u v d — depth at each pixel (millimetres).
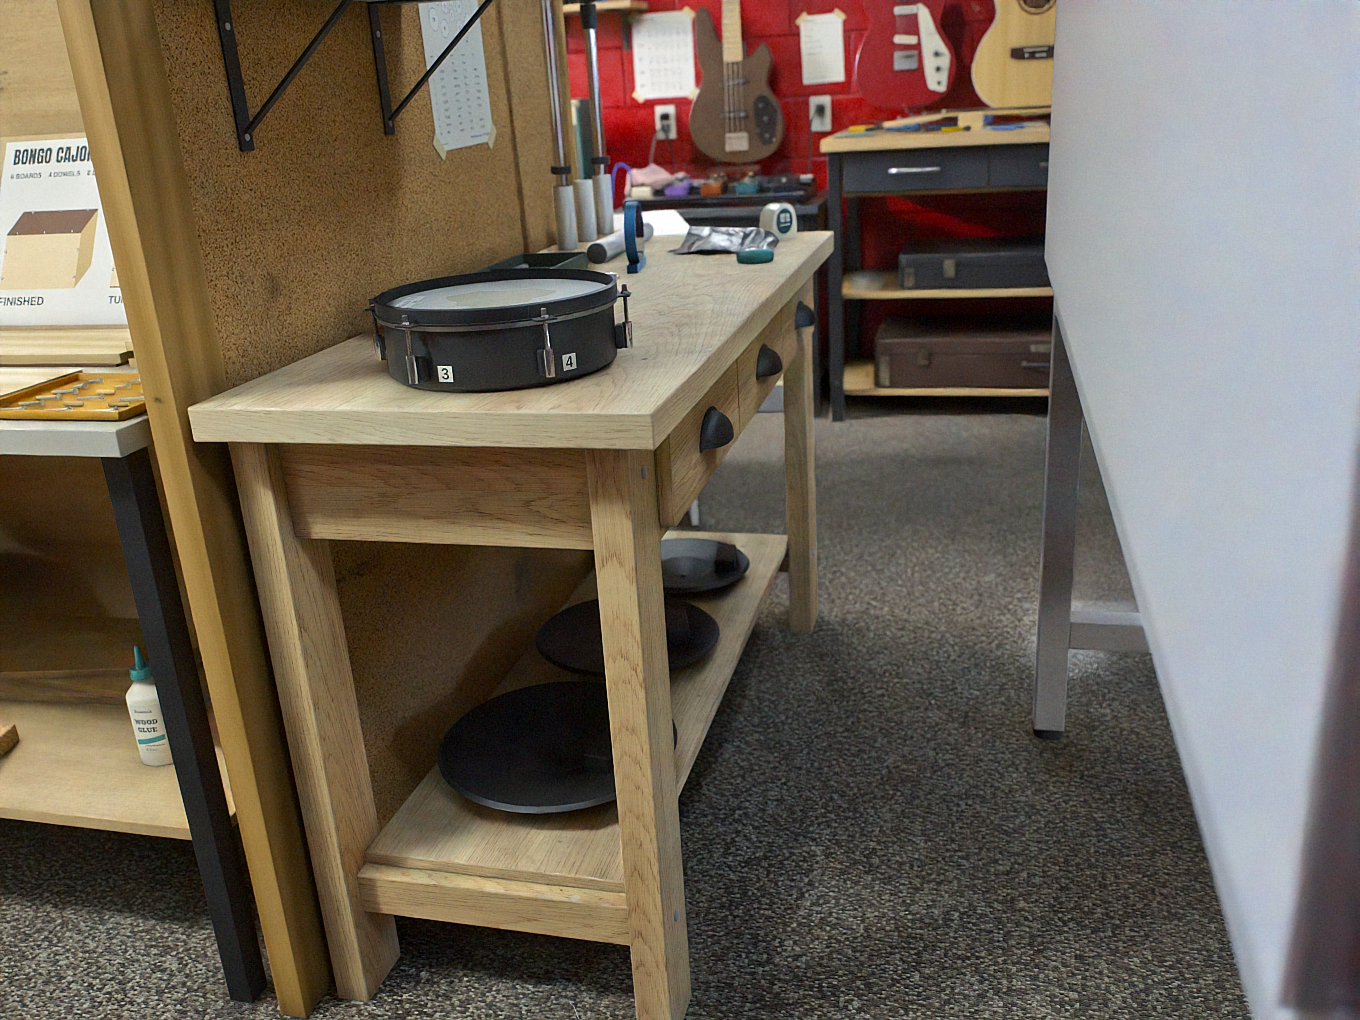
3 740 1667
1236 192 448
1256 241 413
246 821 1385
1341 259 315
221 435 1204
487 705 1705
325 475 1264
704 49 3997
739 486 3326
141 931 1657
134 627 2062
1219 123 484
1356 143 305
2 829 1919
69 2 1080
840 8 3954
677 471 1256
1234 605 431
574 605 2024
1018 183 3493
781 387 3992
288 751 1421
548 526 1217
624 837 1305
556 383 1205
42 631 2070
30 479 2108
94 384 1415
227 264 1290
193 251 1224
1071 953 1508
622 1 3910
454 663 1878
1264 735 382
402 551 1698
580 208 2150
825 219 4147
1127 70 802
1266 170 401
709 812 1847
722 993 1478
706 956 1542
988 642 2335
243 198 1314
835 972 1501
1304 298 350
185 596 2112
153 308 1171
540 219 2175
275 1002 1510
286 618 1316
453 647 1873
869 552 2811
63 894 1747
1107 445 859
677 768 1606
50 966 1600
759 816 1829
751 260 1902
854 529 2959
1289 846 349
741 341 1452
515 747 1626
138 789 1563
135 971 1580
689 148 4240
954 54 3798
